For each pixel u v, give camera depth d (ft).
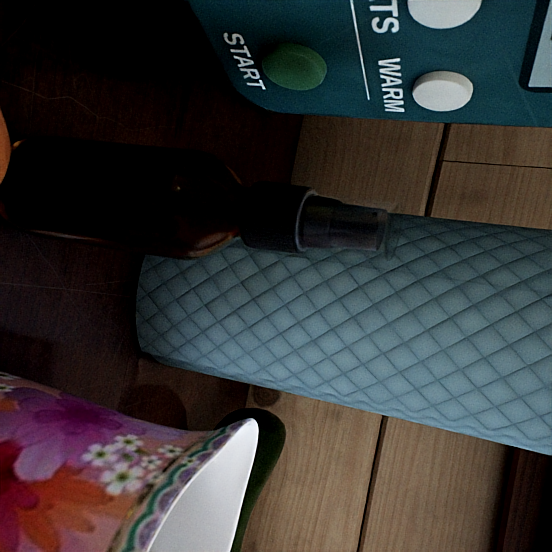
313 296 0.824
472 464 1.347
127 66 0.798
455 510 1.359
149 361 1.010
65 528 0.472
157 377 1.048
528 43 0.538
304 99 0.704
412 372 0.789
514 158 1.325
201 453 0.547
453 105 0.628
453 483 1.360
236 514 0.649
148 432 0.572
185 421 1.195
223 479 0.655
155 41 0.692
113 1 0.635
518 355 0.739
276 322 0.842
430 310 0.774
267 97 0.719
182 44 0.685
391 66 0.608
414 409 0.820
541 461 1.257
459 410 0.791
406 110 0.677
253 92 0.716
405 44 0.575
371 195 1.423
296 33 0.596
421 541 1.382
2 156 0.423
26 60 0.642
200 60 0.721
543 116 0.633
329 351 0.823
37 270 0.716
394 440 1.402
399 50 0.584
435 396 0.793
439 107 0.636
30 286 0.711
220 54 0.660
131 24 0.668
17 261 0.684
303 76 0.640
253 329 0.857
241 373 0.908
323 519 1.455
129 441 0.545
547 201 1.303
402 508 1.396
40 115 0.673
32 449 0.521
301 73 0.635
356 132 1.437
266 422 1.183
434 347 0.771
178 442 0.565
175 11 0.623
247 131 1.186
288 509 1.483
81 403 0.606
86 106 0.739
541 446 0.806
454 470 1.359
